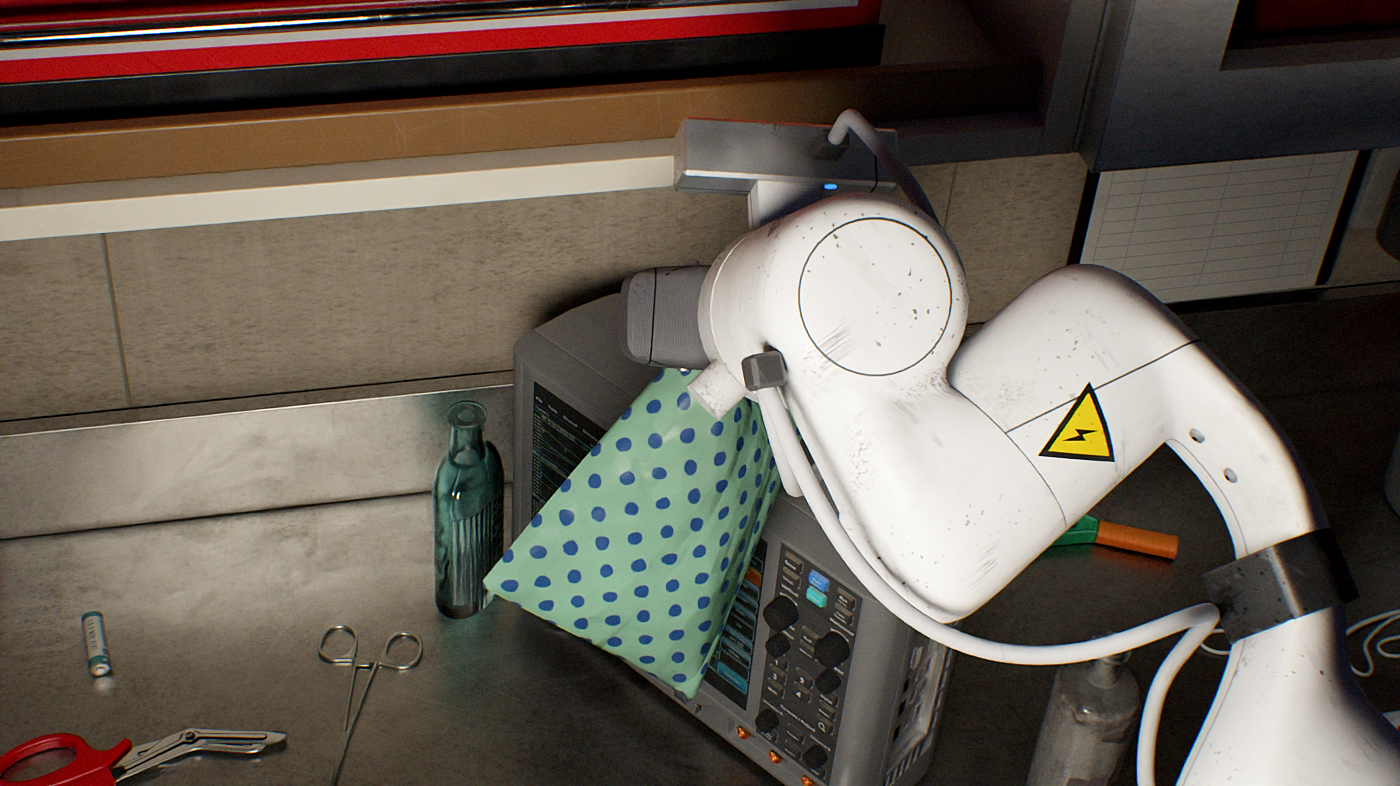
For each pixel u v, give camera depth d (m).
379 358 1.444
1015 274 1.532
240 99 0.923
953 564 0.683
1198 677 1.417
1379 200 1.551
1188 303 1.582
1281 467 0.682
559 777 1.316
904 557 0.687
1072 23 0.954
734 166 0.807
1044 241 1.516
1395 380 1.677
